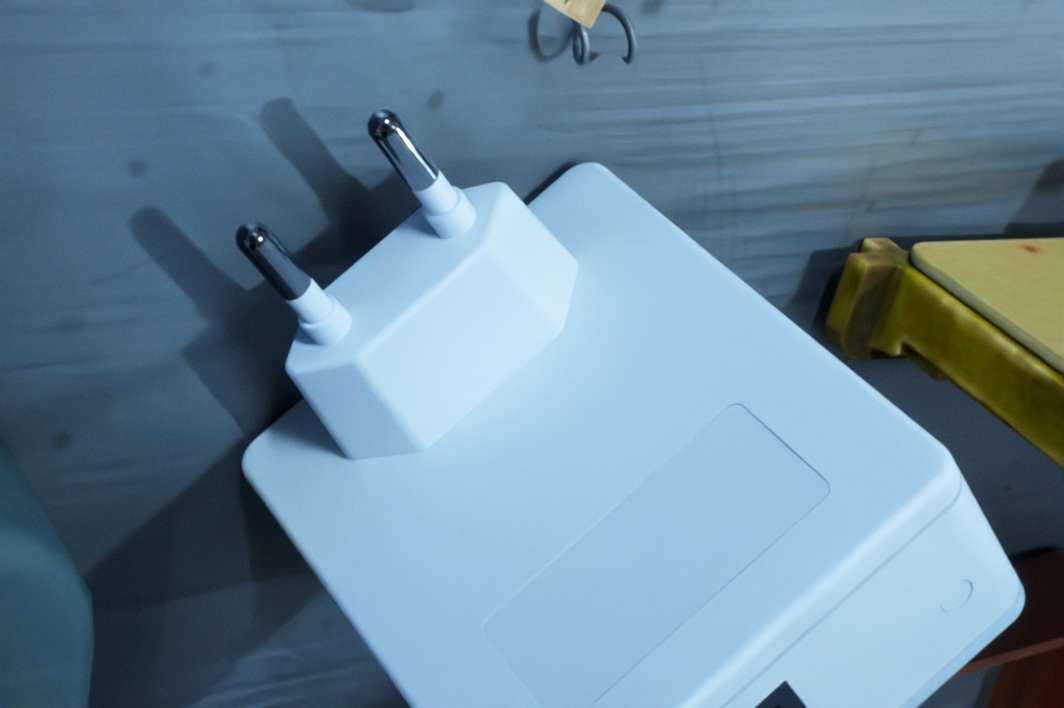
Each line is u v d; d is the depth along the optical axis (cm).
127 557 24.9
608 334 23.1
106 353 23.1
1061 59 29.0
